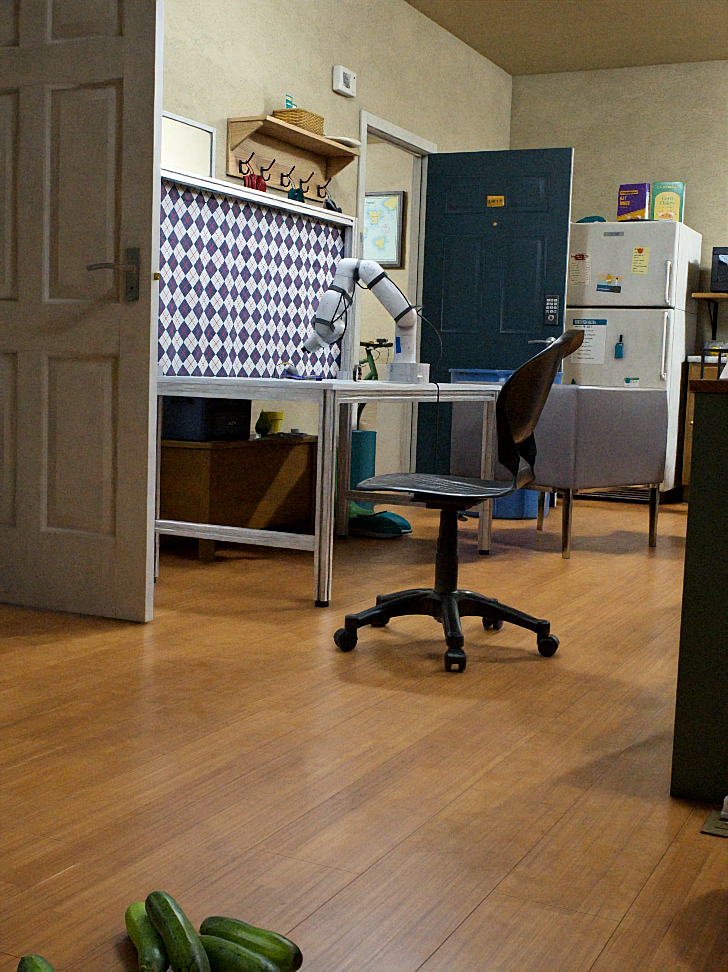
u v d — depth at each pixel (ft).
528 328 22.764
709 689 7.108
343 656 10.513
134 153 11.145
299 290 16.418
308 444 17.492
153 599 12.756
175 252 13.936
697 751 7.165
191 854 6.147
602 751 8.082
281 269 16.005
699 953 5.266
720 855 6.369
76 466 11.701
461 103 24.711
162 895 5.076
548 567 15.816
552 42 24.354
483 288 23.068
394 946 5.236
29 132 11.620
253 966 4.745
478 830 6.605
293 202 15.833
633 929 5.476
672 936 5.419
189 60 16.199
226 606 12.520
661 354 23.536
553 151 22.316
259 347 15.631
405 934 5.352
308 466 17.542
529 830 6.630
